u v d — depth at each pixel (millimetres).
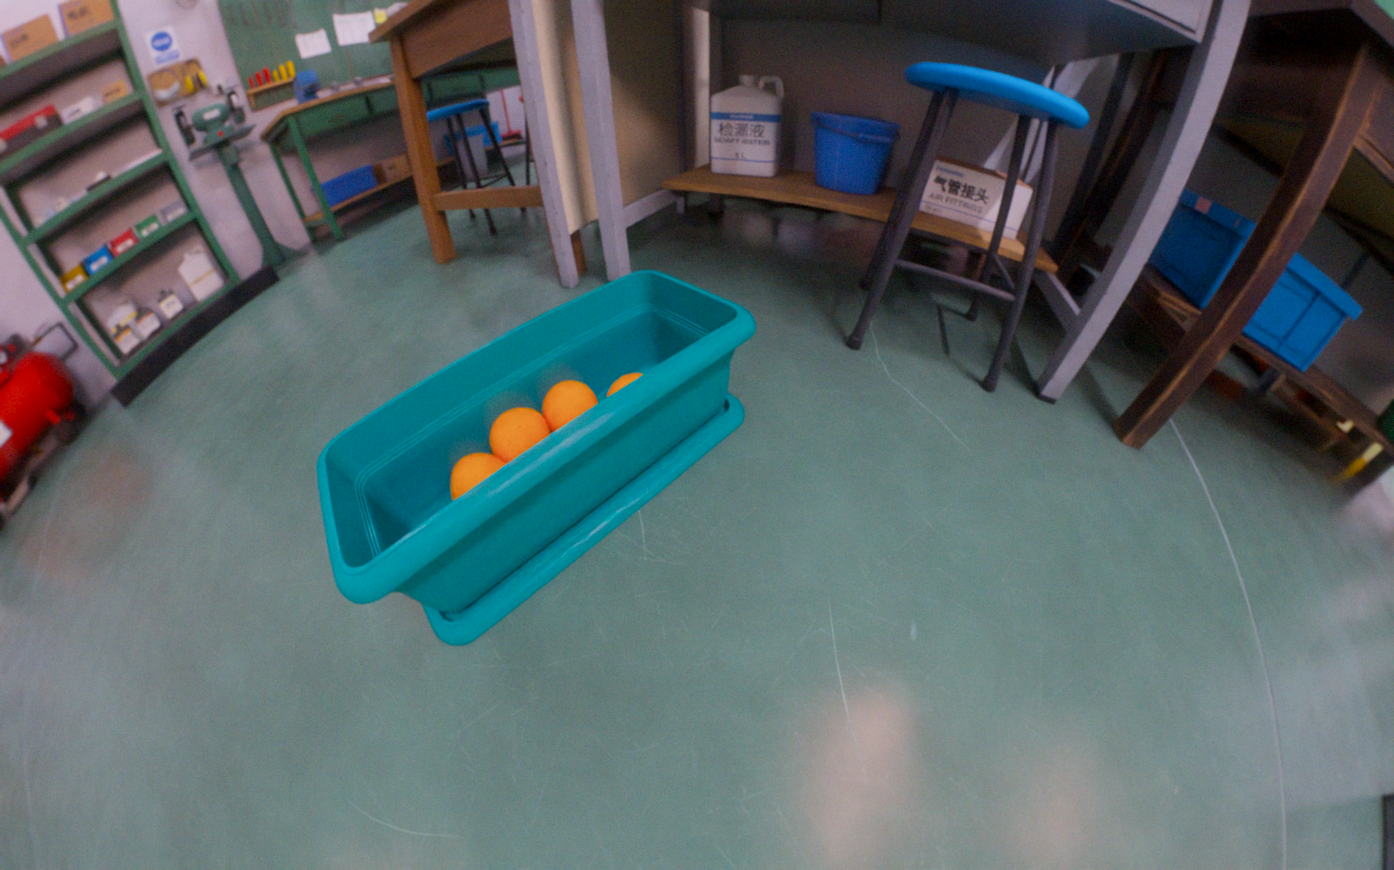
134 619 229
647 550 410
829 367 624
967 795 213
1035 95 277
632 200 942
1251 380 651
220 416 582
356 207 2012
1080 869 129
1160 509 384
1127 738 200
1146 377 628
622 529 428
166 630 242
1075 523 394
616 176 668
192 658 233
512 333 419
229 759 173
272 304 1060
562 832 214
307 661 281
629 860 201
